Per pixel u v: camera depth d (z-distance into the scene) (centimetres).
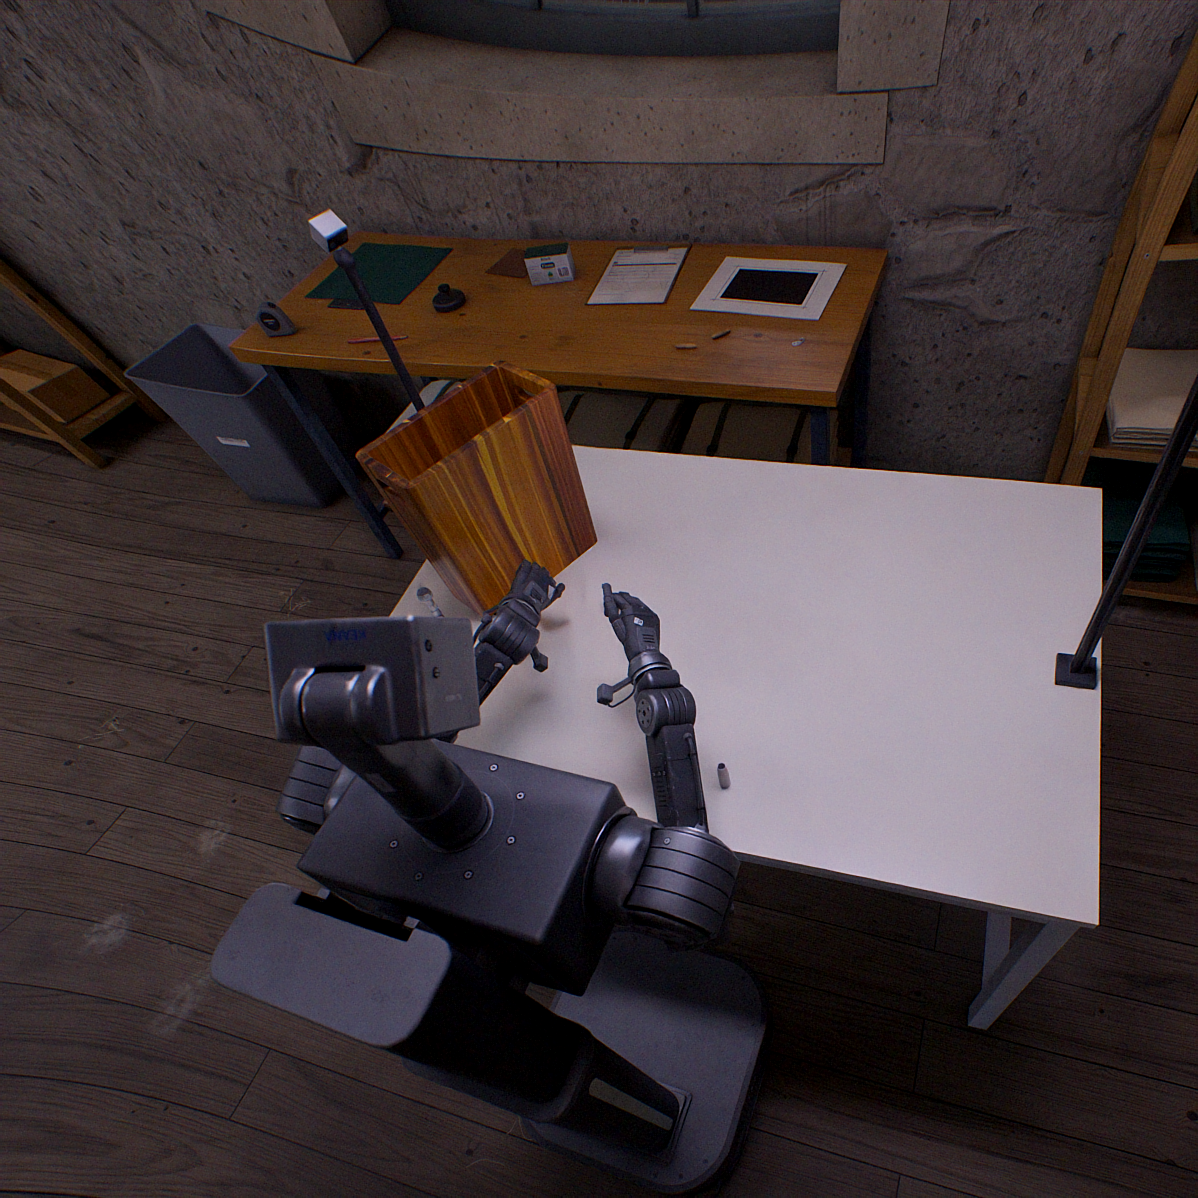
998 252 188.7
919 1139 154.2
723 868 69.1
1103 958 169.7
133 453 319.5
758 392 166.5
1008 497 141.2
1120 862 181.3
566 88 189.7
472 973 60.2
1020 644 122.5
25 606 271.0
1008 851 103.6
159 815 217.0
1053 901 99.3
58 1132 173.3
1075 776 108.7
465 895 65.2
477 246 217.7
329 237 107.9
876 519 141.6
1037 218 180.3
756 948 178.5
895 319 210.8
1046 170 172.7
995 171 175.1
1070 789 107.7
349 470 236.7
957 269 194.9
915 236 191.0
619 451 160.5
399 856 67.9
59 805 222.4
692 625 132.0
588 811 68.4
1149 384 180.4
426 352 187.5
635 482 154.5
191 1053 178.5
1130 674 209.9
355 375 283.7
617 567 141.6
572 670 129.0
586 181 201.7
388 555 268.2
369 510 248.4
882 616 128.7
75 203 265.4
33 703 245.5
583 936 70.6
